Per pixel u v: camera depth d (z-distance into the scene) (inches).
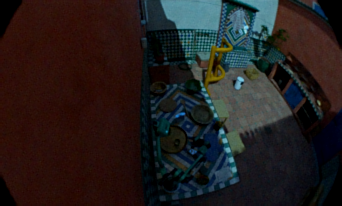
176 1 73.37
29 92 2.72
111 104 15.39
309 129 48.64
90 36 9.28
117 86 18.51
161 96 53.34
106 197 8.29
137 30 43.25
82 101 8.58
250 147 62.76
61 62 5.53
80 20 6.68
